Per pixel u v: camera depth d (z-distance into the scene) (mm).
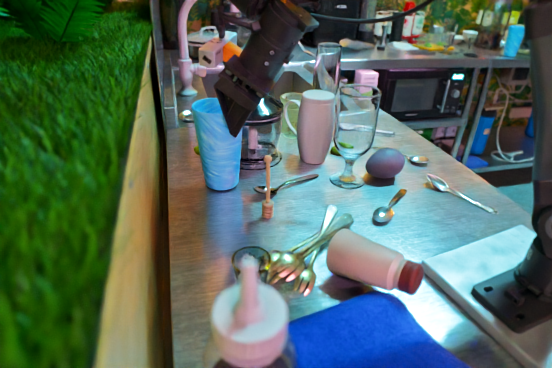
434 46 2000
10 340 126
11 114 330
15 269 173
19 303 142
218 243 552
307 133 740
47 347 121
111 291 185
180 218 603
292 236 571
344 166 778
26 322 135
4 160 258
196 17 1988
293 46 515
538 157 383
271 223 598
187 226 585
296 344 377
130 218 351
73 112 340
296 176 735
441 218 624
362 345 386
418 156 813
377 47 1902
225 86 533
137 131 375
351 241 467
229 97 542
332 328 396
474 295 451
